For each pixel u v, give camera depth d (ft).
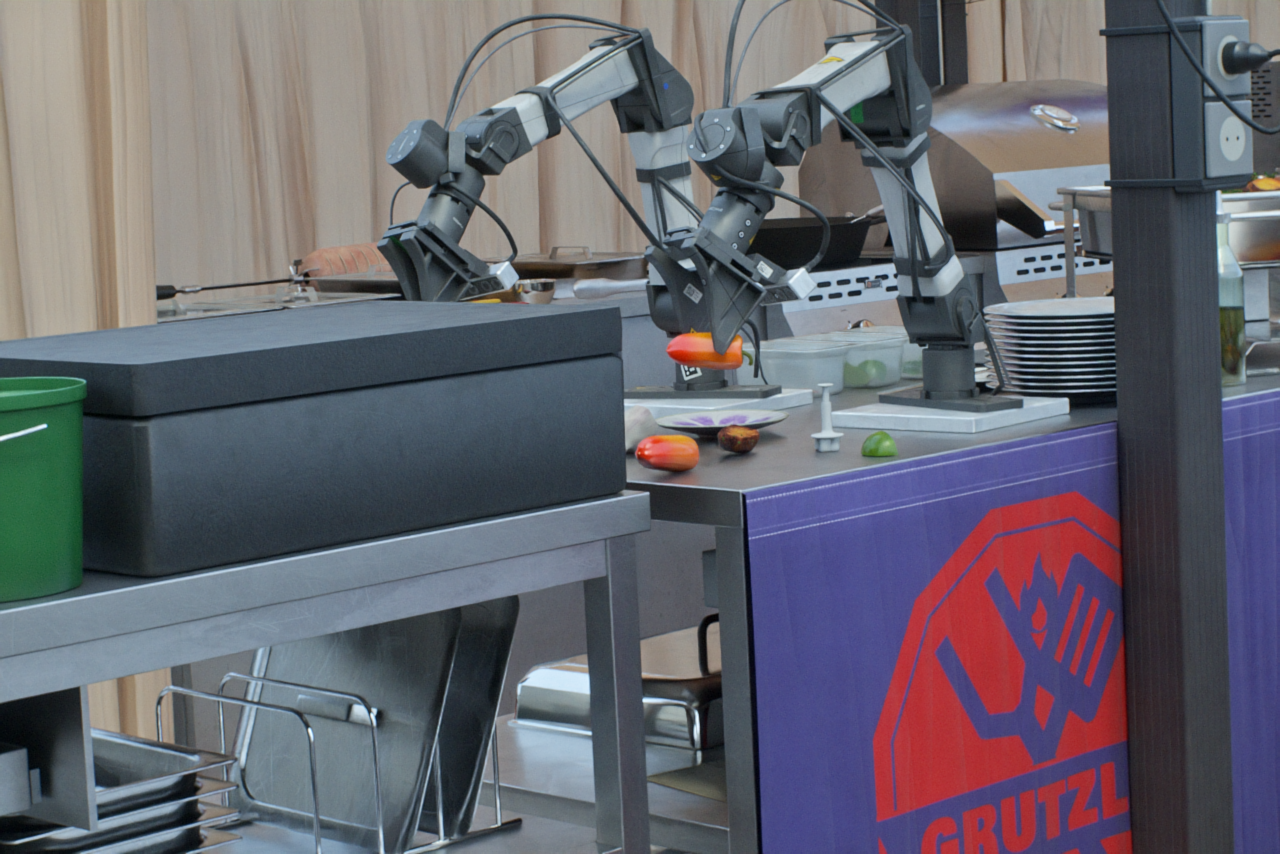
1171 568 10.934
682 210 11.917
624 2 22.571
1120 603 11.128
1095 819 11.063
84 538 8.558
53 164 15.424
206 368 8.444
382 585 8.963
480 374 9.217
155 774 9.483
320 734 10.102
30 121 15.434
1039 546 10.744
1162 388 10.873
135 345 9.049
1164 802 11.077
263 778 10.255
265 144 20.053
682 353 9.939
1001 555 10.584
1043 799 10.813
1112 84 10.882
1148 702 11.078
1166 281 10.807
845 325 19.986
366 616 8.923
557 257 20.101
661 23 22.751
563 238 22.327
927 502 10.275
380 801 9.639
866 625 10.062
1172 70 10.681
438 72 21.146
